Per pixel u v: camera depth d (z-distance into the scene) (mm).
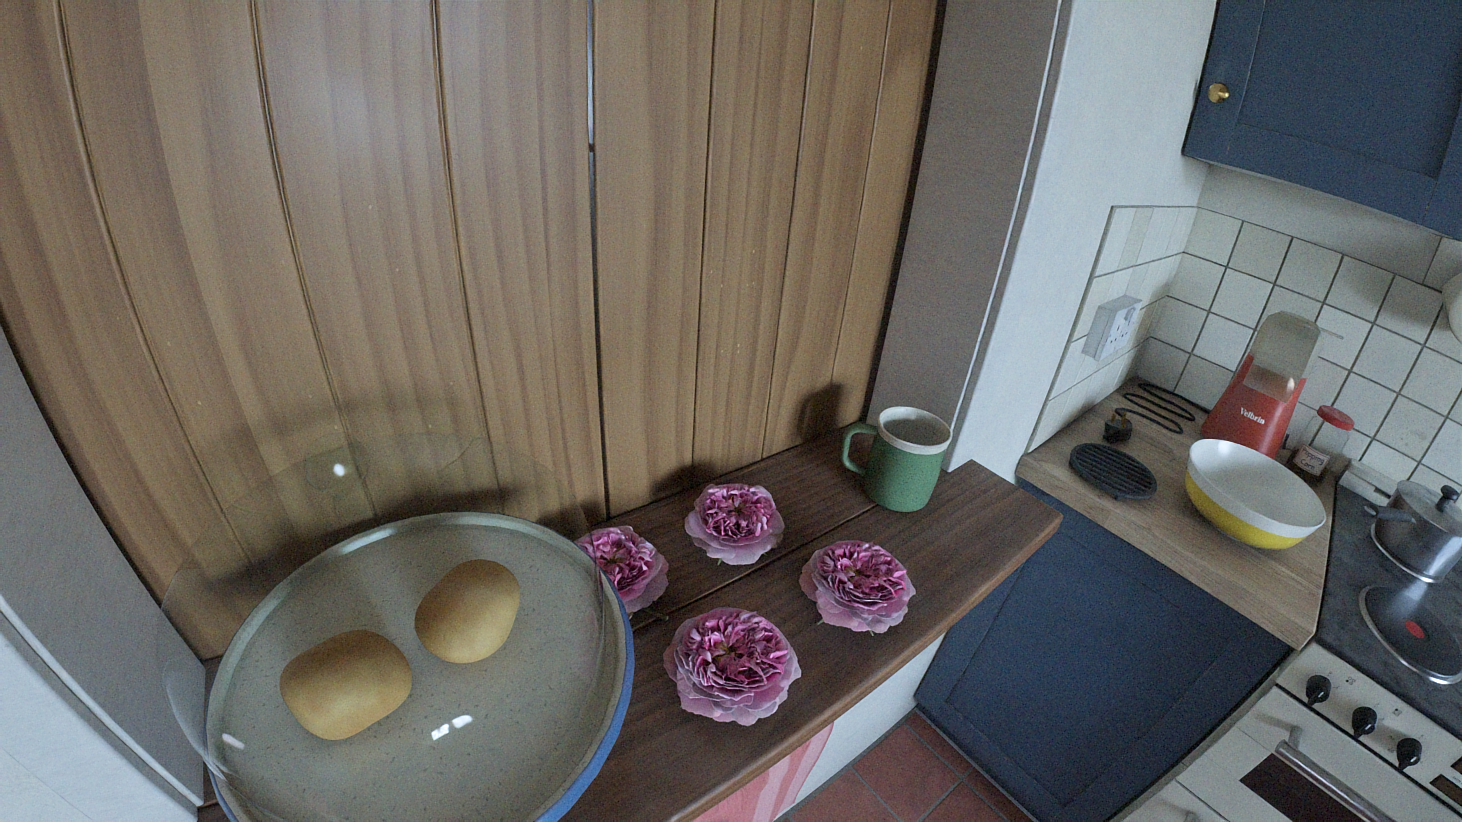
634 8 349
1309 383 854
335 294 322
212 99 235
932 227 585
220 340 290
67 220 211
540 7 315
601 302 443
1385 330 715
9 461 188
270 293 298
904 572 458
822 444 696
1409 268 661
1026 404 768
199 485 313
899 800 1145
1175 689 728
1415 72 450
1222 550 659
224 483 323
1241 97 666
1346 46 518
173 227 249
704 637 391
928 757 1240
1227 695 649
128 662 247
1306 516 638
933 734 1295
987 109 494
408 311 356
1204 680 680
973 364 590
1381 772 428
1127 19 492
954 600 480
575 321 436
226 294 282
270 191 275
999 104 482
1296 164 628
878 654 428
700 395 556
